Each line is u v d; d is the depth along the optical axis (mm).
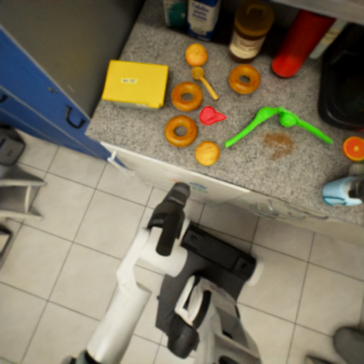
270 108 603
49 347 1331
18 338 1343
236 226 1469
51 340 1339
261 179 620
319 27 497
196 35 706
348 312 1354
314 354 1309
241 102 671
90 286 1400
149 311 1367
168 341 1055
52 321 1361
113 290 1394
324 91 637
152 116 664
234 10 726
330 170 624
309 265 1413
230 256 1249
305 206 604
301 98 672
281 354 1311
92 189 1531
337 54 615
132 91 608
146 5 750
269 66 696
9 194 1529
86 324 1355
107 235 1465
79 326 1353
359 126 611
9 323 1361
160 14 741
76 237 1464
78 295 1390
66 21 472
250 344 571
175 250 445
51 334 1346
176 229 442
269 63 698
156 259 428
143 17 739
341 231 1000
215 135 649
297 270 1408
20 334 1347
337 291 1380
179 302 1086
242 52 650
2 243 1375
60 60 490
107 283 1403
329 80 639
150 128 656
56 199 1519
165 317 1206
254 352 547
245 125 655
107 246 1450
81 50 544
